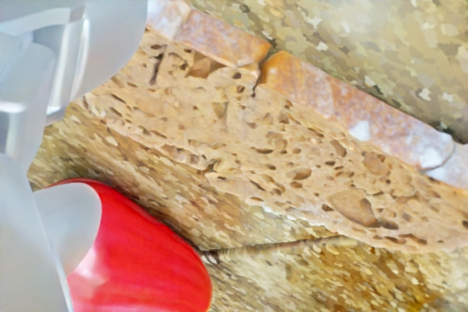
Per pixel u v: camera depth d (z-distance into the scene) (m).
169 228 0.399
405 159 0.266
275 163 0.295
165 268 0.371
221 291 0.439
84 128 0.349
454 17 0.235
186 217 0.384
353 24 0.250
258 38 0.268
